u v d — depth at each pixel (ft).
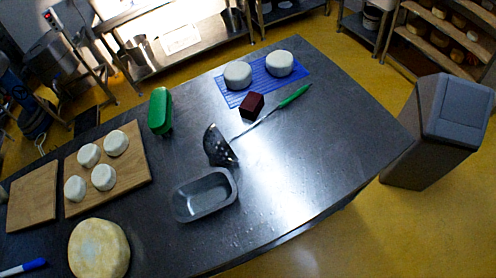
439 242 2.822
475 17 3.537
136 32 7.952
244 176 1.928
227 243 1.579
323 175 1.778
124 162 2.140
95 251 1.442
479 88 1.936
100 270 1.327
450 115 2.222
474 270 2.040
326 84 2.400
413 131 2.903
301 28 8.032
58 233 1.785
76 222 1.859
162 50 7.684
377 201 3.837
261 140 2.127
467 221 2.784
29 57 4.851
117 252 1.440
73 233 1.555
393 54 6.311
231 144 2.164
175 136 2.355
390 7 4.804
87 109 7.574
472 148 2.106
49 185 2.104
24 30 5.620
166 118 2.257
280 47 2.962
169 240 1.659
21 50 5.971
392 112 5.036
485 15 2.427
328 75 2.479
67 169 2.214
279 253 3.687
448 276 2.278
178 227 1.725
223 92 2.627
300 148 1.988
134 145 2.258
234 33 7.420
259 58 2.894
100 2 4.883
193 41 7.540
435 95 2.335
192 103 2.614
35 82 10.614
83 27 6.435
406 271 2.749
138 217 1.832
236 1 8.470
